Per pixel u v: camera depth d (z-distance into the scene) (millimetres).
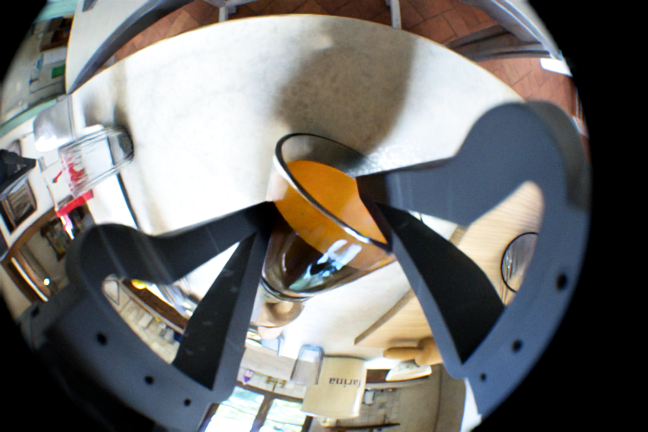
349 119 113
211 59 115
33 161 66
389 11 552
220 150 151
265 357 1241
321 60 99
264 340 397
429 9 451
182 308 500
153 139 169
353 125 114
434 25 497
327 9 643
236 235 56
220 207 183
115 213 270
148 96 145
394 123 105
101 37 105
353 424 741
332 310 225
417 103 94
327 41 92
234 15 752
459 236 112
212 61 115
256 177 154
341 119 115
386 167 120
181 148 163
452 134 93
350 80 101
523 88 353
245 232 61
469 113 81
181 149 163
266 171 149
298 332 302
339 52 94
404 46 78
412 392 951
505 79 423
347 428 654
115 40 127
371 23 78
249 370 1404
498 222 87
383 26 76
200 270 273
